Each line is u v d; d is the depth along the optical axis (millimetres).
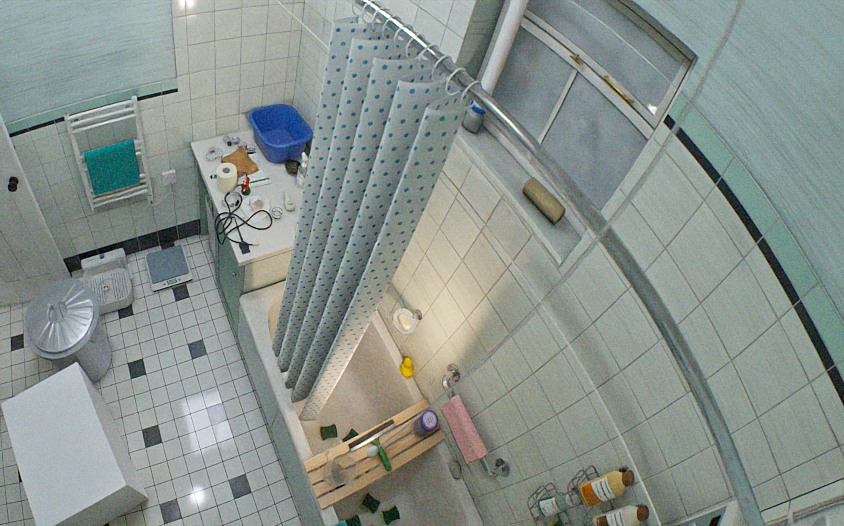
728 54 300
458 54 1080
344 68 820
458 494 1407
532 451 1051
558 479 930
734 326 370
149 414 2181
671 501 498
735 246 363
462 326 1360
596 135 804
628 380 680
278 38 2021
